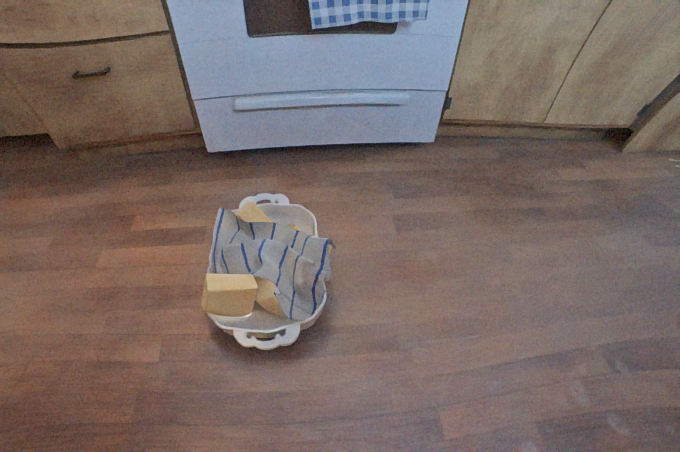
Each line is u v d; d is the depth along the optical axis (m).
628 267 0.778
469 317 0.700
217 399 0.585
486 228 0.878
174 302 0.728
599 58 0.878
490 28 0.804
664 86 0.969
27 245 0.838
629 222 0.894
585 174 1.059
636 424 0.534
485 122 1.073
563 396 0.568
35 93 0.830
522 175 1.043
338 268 0.795
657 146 1.154
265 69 0.821
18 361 0.615
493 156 1.112
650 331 0.655
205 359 0.640
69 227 0.887
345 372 0.626
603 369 0.600
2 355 0.623
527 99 0.982
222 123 0.940
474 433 0.535
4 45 0.751
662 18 0.811
